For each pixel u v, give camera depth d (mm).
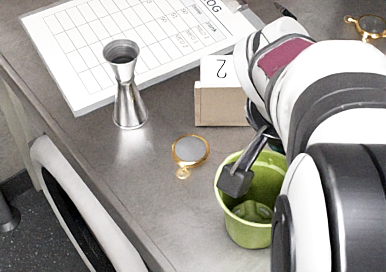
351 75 205
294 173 157
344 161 144
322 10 855
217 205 645
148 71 771
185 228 627
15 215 1635
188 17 839
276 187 610
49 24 830
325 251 131
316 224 135
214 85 657
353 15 848
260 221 626
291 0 870
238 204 642
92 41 808
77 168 696
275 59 320
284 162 584
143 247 614
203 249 611
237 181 482
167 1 862
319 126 192
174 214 638
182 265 600
